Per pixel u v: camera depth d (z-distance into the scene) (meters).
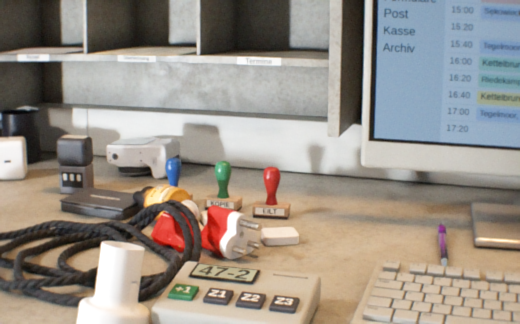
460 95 0.872
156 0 1.290
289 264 0.792
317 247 0.848
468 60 0.859
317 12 1.200
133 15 1.302
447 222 0.943
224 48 1.193
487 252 0.824
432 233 0.897
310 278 0.667
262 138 1.223
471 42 0.853
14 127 1.243
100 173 1.205
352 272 0.768
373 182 1.156
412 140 0.901
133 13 1.302
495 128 0.868
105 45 1.214
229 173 0.984
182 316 0.614
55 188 1.104
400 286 0.670
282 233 0.861
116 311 0.608
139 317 0.615
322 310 0.671
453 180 1.133
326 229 0.916
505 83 0.853
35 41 1.367
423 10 0.861
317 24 1.205
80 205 0.955
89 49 1.164
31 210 0.984
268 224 0.936
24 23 1.324
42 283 0.682
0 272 0.749
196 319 0.610
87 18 1.147
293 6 1.211
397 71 0.887
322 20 1.201
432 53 0.870
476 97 0.867
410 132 0.899
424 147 0.900
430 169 0.905
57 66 1.389
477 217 0.920
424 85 0.881
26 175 1.186
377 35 0.884
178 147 1.208
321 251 0.834
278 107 1.260
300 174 1.207
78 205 0.955
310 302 0.628
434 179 1.143
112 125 1.313
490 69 0.854
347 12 1.040
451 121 0.882
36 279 0.683
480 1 0.839
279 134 1.212
